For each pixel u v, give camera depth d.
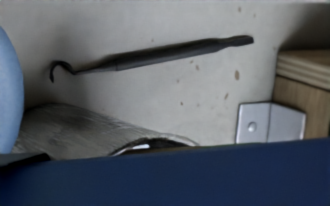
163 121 0.677
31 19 0.603
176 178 0.116
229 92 0.705
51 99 0.623
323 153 0.119
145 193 0.112
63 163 0.126
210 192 0.110
